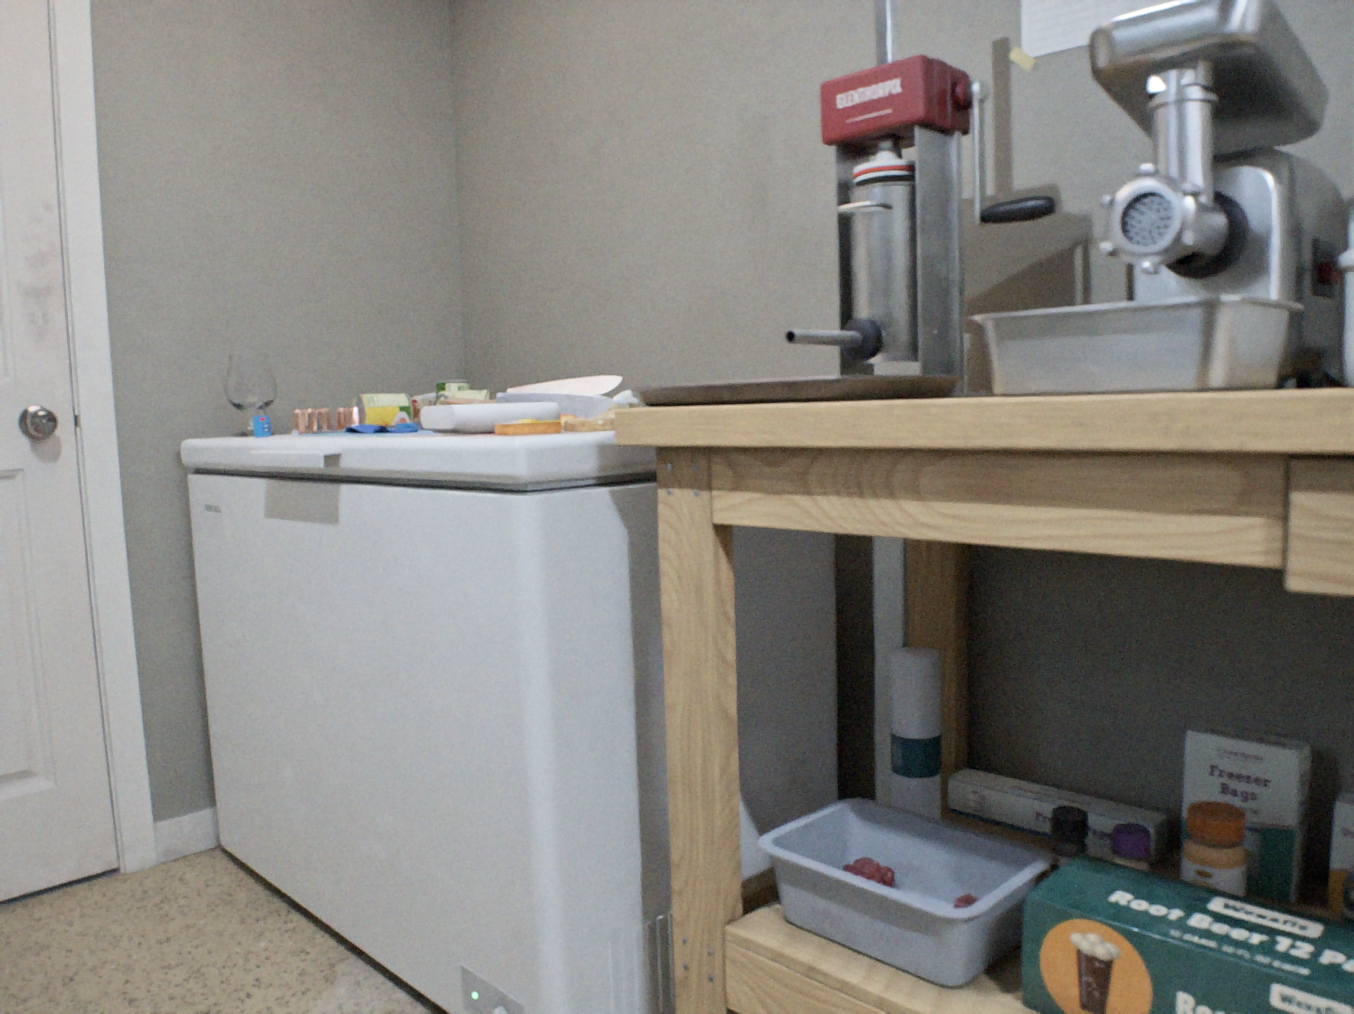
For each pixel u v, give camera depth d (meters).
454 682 1.395
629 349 2.149
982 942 1.104
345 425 2.052
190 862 2.119
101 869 2.043
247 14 2.154
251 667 1.901
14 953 1.745
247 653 1.908
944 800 1.636
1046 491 0.906
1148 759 1.458
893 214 1.331
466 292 2.549
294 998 1.606
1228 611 1.362
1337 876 1.198
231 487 1.885
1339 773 1.280
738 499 1.167
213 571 1.991
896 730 1.426
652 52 2.019
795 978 1.175
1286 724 1.321
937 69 1.299
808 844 1.310
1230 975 0.901
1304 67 1.023
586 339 2.243
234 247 2.169
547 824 1.298
